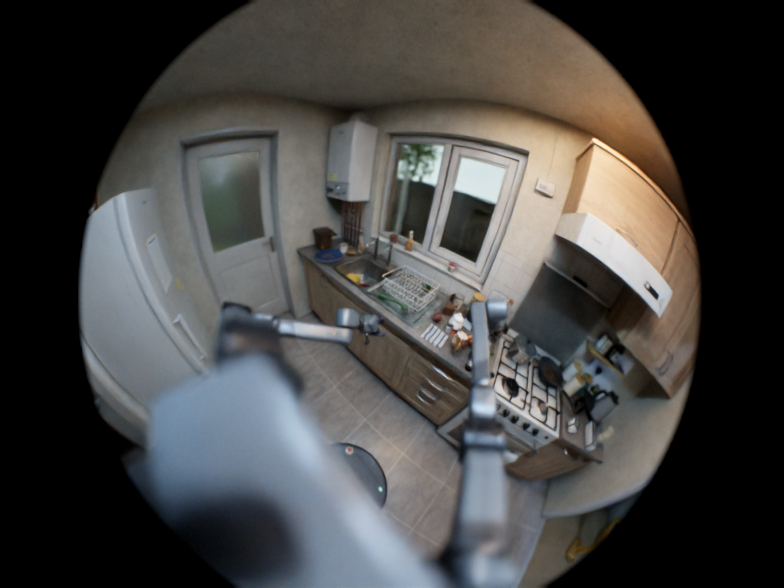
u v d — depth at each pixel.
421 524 0.667
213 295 1.126
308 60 0.394
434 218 1.333
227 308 0.360
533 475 0.706
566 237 0.517
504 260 1.014
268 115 0.763
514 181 0.833
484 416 0.322
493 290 1.134
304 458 0.081
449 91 0.662
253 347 0.192
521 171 0.773
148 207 0.263
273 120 0.820
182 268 0.772
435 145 1.074
